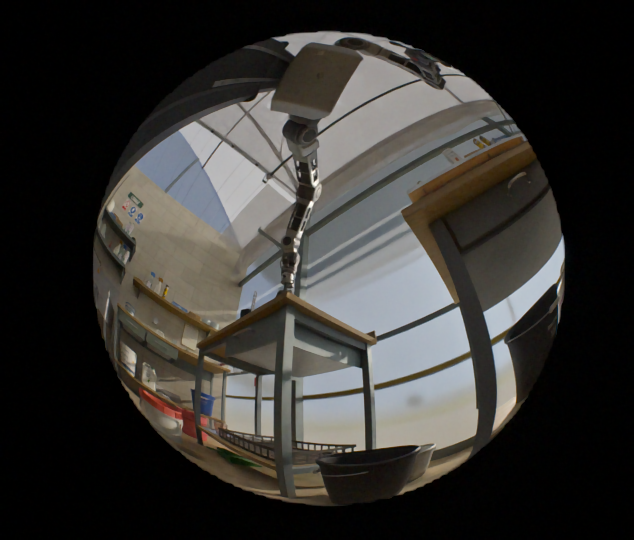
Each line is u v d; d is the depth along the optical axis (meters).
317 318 0.871
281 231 2.667
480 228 0.421
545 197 0.250
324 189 2.424
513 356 0.344
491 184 0.425
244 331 0.842
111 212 1.266
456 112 1.520
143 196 2.075
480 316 0.341
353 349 1.036
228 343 0.974
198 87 0.106
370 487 0.235
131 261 1.724
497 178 0.404
